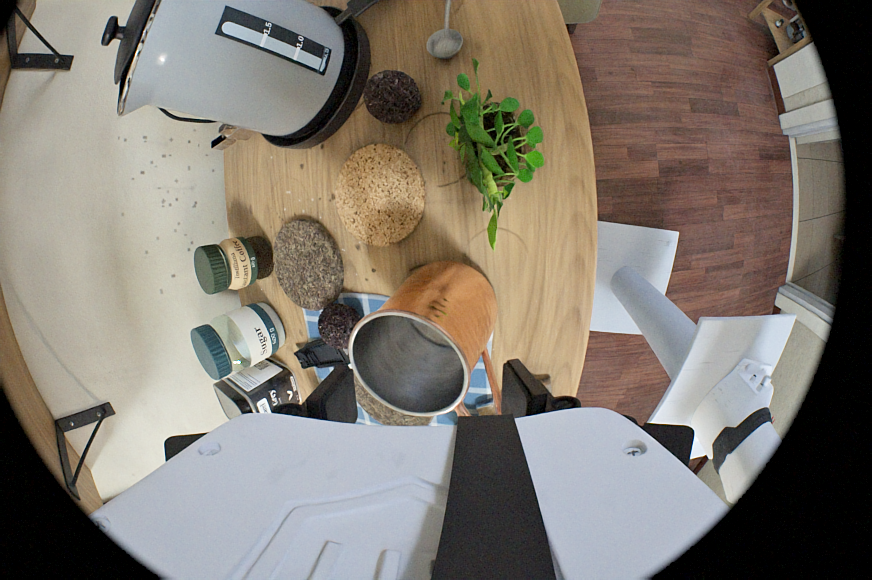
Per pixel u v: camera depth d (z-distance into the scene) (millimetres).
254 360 292
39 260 105
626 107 785
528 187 212
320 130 266
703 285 658
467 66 223
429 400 159
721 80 529
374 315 153
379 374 178
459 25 221
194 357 313
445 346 245
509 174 188
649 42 685
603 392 862
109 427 128
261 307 340
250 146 352
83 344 145
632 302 623
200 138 363
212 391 324
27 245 88
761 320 134
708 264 648
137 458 141
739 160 536
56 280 128
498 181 192
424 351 233
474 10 213
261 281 364
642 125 764
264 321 323
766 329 122
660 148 738
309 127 269
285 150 320
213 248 272
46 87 95
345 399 99
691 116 648
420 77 242
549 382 202
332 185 292
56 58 95
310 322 324
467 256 238
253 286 375
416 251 257
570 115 191
